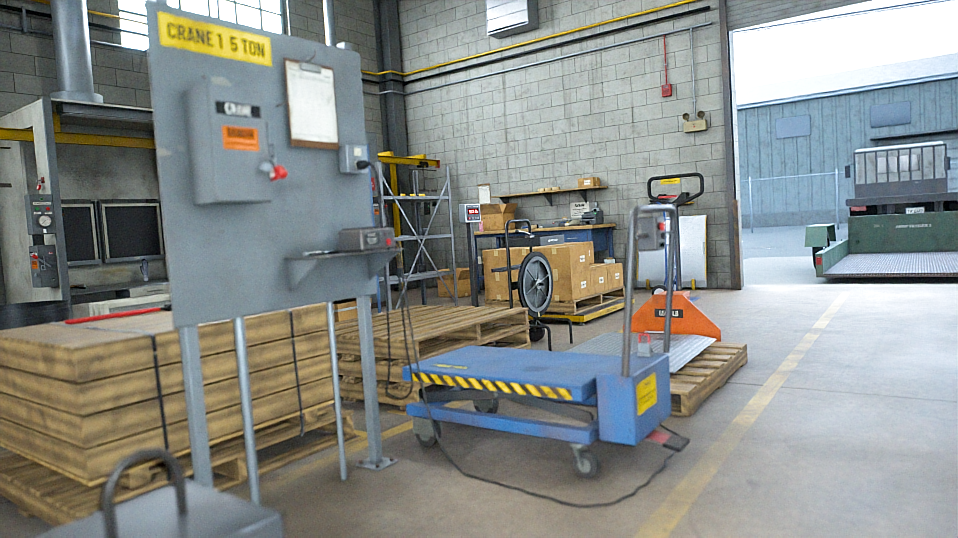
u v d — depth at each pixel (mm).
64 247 5249
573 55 8727
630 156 8417
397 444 2858
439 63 10134
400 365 3394
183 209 1936
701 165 7888
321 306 2888
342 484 2436
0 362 2468
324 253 2279
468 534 1974
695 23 7771
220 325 2470
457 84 9964
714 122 7749
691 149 7942
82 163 6346
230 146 1922
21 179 5620
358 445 2876
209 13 8090
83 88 6380
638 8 8170
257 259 2151
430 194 10486
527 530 1975
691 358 3422
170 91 1907
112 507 1236
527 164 9353
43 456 2289
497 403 3166
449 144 10163
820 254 7615
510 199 9581
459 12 9818
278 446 2931
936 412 2792
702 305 6520
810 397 3147
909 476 2165
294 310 2764
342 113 2477
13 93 6230
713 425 2834
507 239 4745
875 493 2057
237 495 2387
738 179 7785
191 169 1951
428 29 10202
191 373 1955
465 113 9924
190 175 1957
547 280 5015
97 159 6465
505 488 2304
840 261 9053
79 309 5364
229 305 2061
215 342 2451
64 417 2138
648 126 8237
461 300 8382
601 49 8517
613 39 8406
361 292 2545
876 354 3936
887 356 3865
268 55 2198
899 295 6303
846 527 1854
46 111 5150
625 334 2218
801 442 2554
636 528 1941
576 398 2325
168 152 1900
